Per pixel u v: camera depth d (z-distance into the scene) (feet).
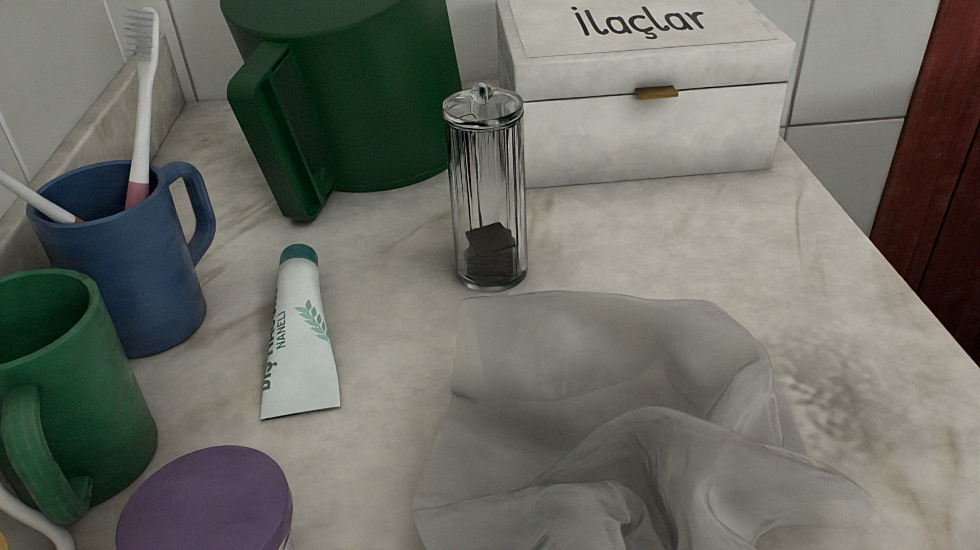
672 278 1.606
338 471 1.236
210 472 1.057
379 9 1.626
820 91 2.637
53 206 1.284
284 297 1.491
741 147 1.905
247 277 1.673
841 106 2.679
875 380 1.346
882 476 1.183
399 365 1.429
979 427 1.252
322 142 1.818
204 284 1.660
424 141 1.906
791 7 2.453
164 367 1.452
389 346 1.473
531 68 1.735
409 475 1.224
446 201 1.894
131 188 1.405
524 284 1.611
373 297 1.597
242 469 1.059
